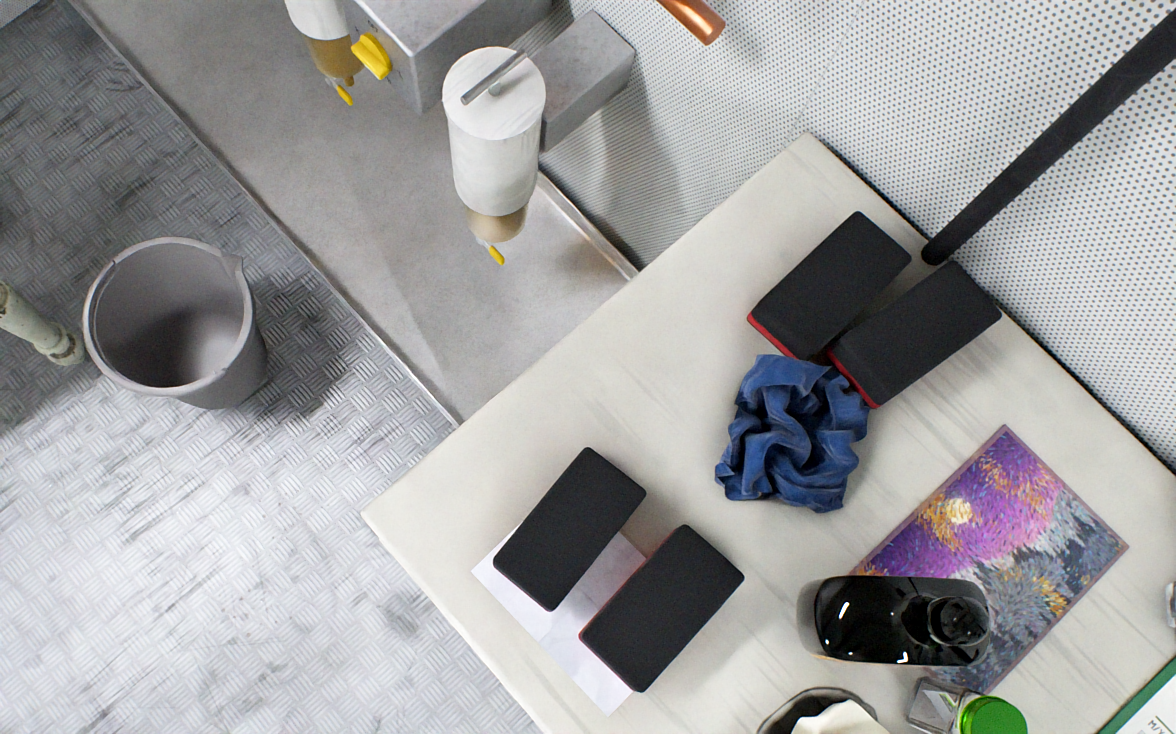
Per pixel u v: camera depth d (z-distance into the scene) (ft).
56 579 5.492
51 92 6.221
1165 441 2.673
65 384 5.761
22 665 5.383
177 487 5.607
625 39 3.486
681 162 3.777
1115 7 1.922
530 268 4.829
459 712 5.292
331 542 5.520
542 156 4.861
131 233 5.983
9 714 5.322
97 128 6.155
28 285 5.911
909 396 2.695
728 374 2.718
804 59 2.788
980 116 2.402
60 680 5.362
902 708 2.502
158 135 6.137
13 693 5.348
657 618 2.426
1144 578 2.570
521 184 3.535
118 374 4.799
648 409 2.697
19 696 5.344
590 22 3.473
